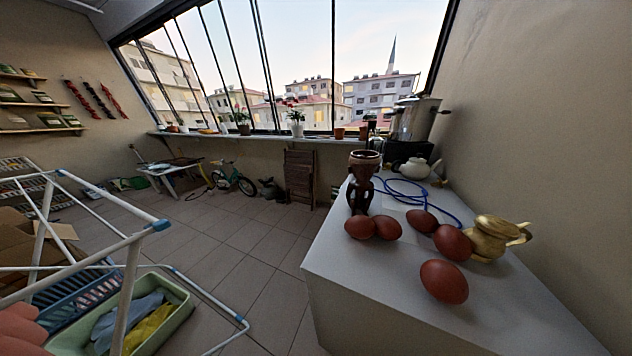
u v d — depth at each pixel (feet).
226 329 2.338
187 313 2.451
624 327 0.503
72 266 0.680
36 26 5.059
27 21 4.924
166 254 3.673
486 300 0.677
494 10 1.446
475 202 1.284
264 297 2.745
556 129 0.786
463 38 1.988
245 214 5.139
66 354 1.943
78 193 6.268
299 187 5.001
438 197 1.525
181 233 4.341
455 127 1.821
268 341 2.203
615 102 0.602
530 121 0.928
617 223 0.551
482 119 1.365
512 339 0.558
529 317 0.617
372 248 0.955
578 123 0.703
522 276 0.772
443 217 1.228
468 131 1.547
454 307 0.655
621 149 0.569
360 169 1.042
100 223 4.849
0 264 2.278
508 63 1.172
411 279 0.770
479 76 1.512
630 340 0.489
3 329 0.942
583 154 0.670
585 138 0.671
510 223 0.762
